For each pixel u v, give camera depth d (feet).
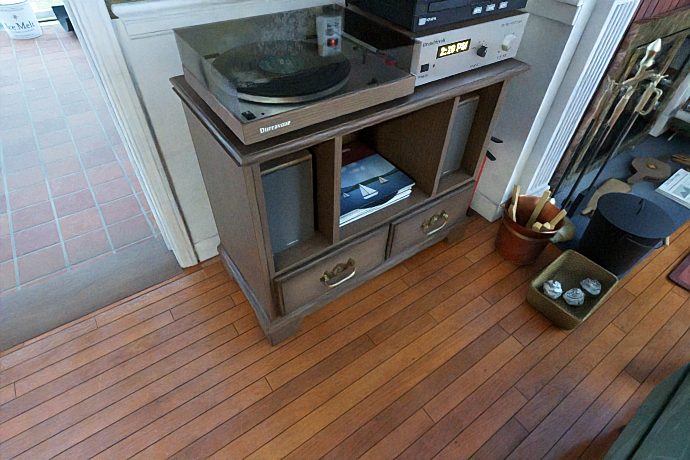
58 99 7.864
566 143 5.005
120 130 3.754
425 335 4.243
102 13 2.844
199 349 4.032
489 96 4.049
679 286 4.871
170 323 4.244
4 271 4.674
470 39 3.179
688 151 7.209
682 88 6.977
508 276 4.892
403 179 4.270
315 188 3.545
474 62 3.393
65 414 3.528
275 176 3.011
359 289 4.664
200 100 2.896
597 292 4.558
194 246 4.737
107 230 5.238
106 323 4.213
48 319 4.184
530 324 4.391
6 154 6.415
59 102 7.774
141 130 3.505
